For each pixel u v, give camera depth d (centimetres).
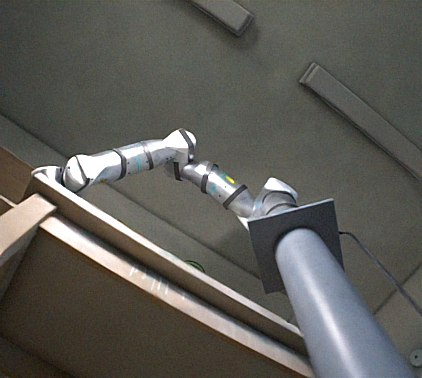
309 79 218.4
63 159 236.4
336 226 85.4
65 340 92.3
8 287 87.1
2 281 77.8
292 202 105.9
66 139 238.3
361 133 238.3
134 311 89.0
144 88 228.6
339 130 237.7
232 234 260.6
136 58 222.7
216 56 222.9
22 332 91.6
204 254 249.4
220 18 207.3
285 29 217.8
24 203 71.6
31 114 232.7
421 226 260.3
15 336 92.1
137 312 89.1
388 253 267.0
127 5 212.5
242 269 268.1
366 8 213.3
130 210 235.9
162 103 231.7
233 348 92.9
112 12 213.6
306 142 240.2
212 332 80.3
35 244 83.2
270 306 241.1
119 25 216.2
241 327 87.6
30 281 86.4
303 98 231.2
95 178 105.9
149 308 88.7
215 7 204.9
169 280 86.2
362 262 269.1
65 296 87.7
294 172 246.6
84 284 86.6
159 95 230.1
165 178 247.4
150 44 220.1
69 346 92.9
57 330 91.2
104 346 92.7
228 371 95.5
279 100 231.6
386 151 239.0
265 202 111.3
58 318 89.9
